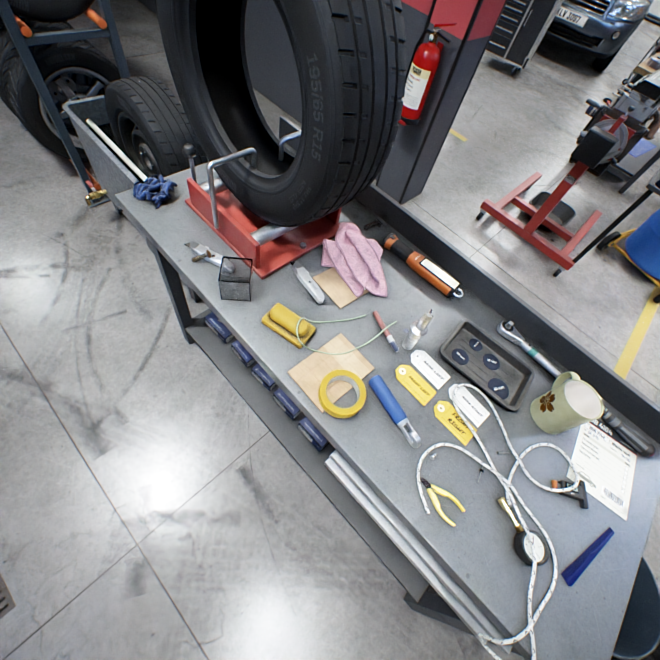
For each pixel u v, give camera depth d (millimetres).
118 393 1568
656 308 2580
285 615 1257
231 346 1607
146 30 3495
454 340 953
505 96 4259
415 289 1032
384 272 1046
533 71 4951
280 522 1412
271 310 854
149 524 1330
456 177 3047
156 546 1297
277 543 1372
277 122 3007
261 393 1514
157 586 1237
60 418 1470
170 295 1434
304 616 1265
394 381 855
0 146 2262
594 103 1833
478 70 4573
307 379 812
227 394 1657
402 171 2486
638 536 757
